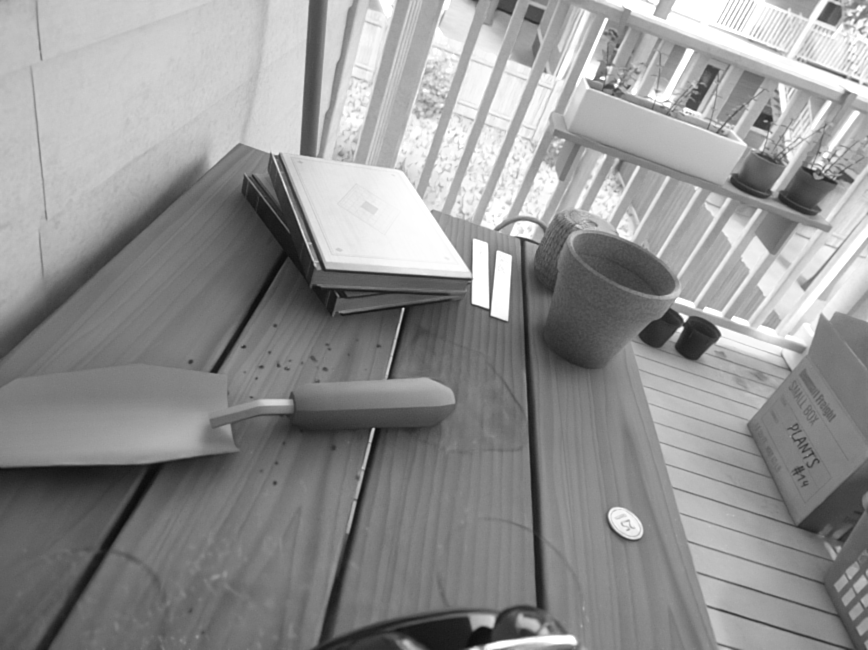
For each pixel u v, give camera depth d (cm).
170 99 55.7
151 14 47.2
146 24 48.2
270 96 88.3
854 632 147.6
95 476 33.1
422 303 55.3
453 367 49.8
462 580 34.9
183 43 55.3
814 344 186.1
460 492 39.9
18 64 34.5
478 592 34.7
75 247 47.9
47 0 35.5
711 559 155.0
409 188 64.3
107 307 43.3
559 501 41.9
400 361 48.4
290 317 48.5
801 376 189.8
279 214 56.8
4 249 38.6
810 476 174.8
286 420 40.2
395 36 149.5
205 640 28.5
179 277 48.2
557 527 40.1
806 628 147.1
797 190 194.4
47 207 41.8
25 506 30.8
